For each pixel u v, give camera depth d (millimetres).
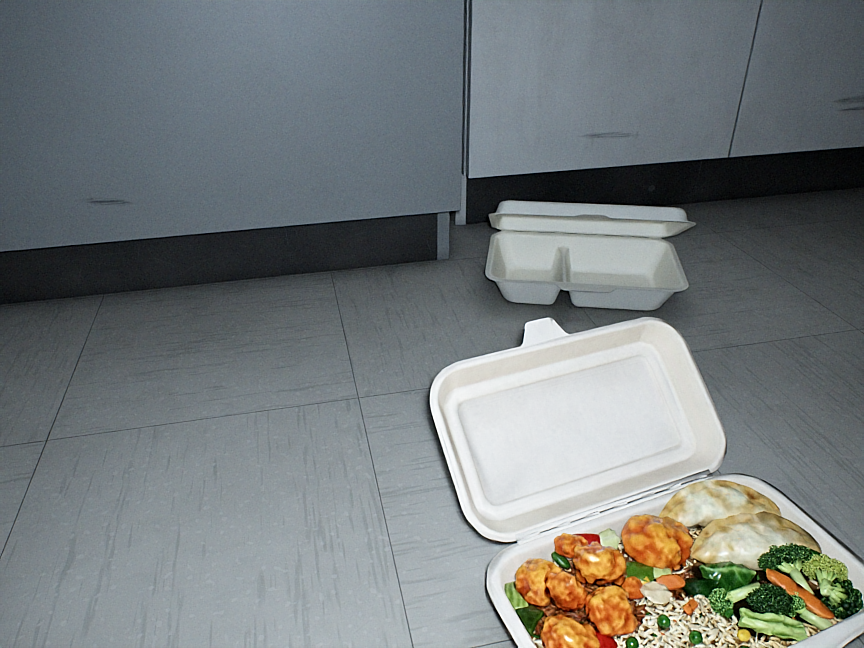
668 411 585
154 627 494
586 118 1015
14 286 902
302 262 974
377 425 689
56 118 752
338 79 795
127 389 745
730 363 779
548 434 552
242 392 738
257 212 852
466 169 1027
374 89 810
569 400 567
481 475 525
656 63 996
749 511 495
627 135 1042
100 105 755
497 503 521
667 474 545
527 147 1017
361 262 993
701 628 432
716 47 1004
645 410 580
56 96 741
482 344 817
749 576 461
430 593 517
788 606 437
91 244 897
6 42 707
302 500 601
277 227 940
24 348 818
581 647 408
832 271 976
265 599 514
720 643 424
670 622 428
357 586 523
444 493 607
